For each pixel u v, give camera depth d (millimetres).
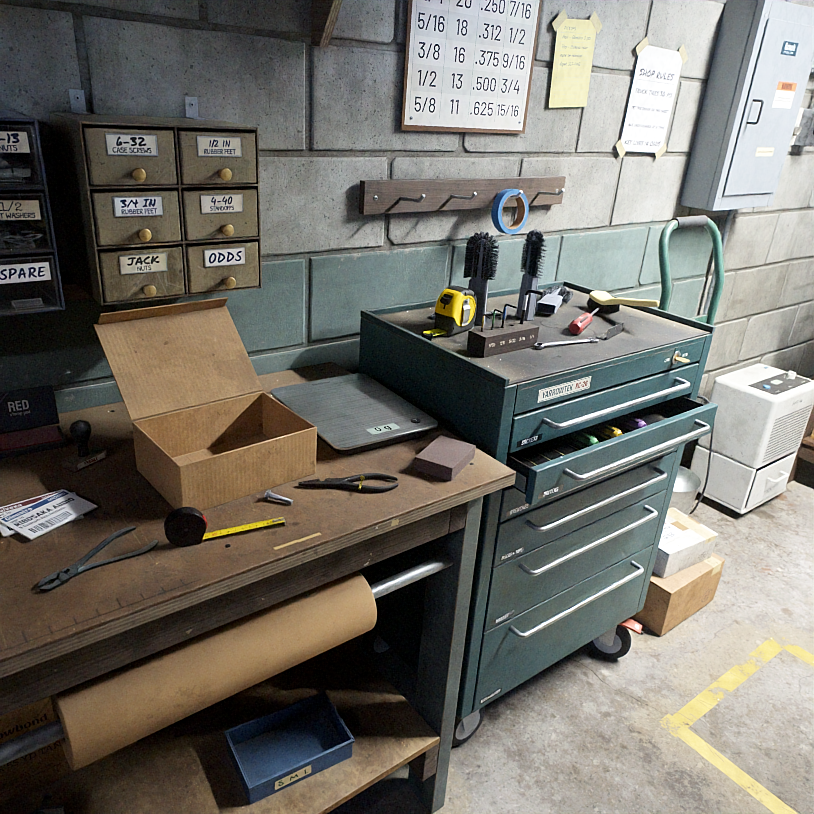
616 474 1608
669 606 2078
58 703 895
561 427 1335
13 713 1218
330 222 1509
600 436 1576
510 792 1623
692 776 1698
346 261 1570
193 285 1192
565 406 1386
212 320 1249
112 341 1139
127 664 957
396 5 1426
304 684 1563
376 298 1659
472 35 1542
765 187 2300
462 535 1261
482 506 1371
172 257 1153
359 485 1112
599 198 2015
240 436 1241
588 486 1560
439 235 1706
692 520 2253
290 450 1109
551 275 2012
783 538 2669
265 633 1040
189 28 1211
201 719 1432
